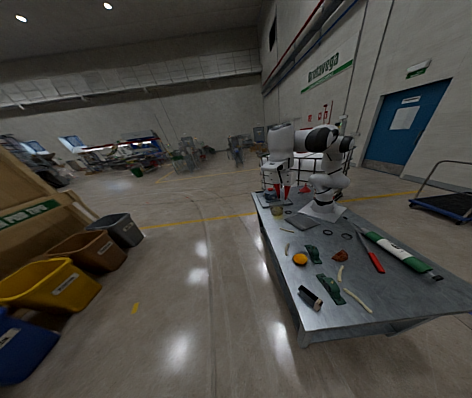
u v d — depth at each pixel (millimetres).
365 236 861
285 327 1062
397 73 2793
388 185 2949
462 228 1697
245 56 10246
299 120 6996
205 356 974
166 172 7419
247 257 1703
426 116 2619
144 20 7911
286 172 536
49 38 8236
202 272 1590
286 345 974
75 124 11910
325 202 1052
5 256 1356
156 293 1432
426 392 747
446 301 527
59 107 11165
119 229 1908
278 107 9055
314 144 458
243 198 3259
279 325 1077
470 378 769
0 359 890
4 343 913
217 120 12529
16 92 10461
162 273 1645
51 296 1164
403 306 529
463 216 1661
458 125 2209
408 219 1953
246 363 921
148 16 7700
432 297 543
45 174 6980
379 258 718
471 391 734
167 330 1137
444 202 1974
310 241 880
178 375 910
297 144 498
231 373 890
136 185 5661
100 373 963
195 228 2397
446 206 1891
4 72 9811
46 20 7151
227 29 9384
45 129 11959
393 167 3370
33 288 1061
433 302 529
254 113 12425
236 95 11566
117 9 7087
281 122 9148
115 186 5959
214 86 11120
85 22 7548
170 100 11433
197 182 4954
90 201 4498
